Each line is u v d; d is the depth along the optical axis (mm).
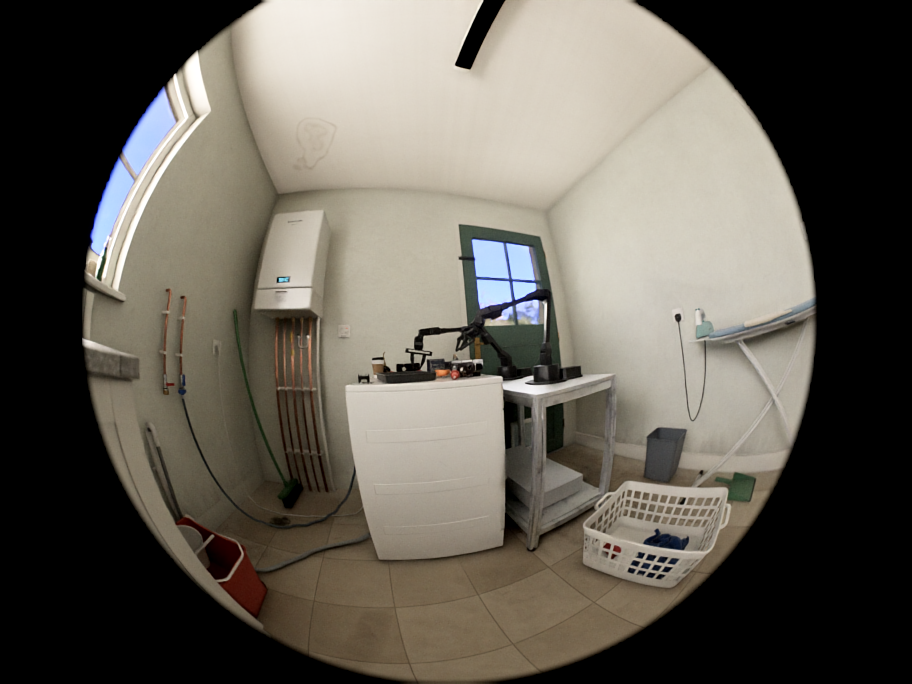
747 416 322
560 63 588
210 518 316
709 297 699
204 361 720
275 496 884
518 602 302
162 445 249
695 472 551
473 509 691
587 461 1339
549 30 368
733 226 440
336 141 1151
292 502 887
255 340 1259
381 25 375
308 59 452
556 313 1959
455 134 1252
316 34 299
